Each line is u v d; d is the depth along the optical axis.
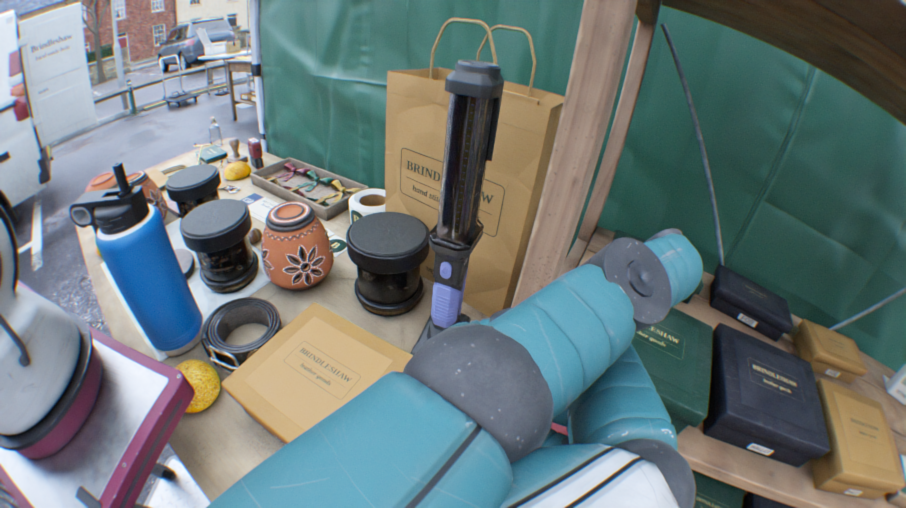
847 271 0.406
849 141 0.332
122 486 0.163
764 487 0.199
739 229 0.526
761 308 0.350
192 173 0.554
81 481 0.145
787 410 0.218
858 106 0.297
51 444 0.145
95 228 0.400
